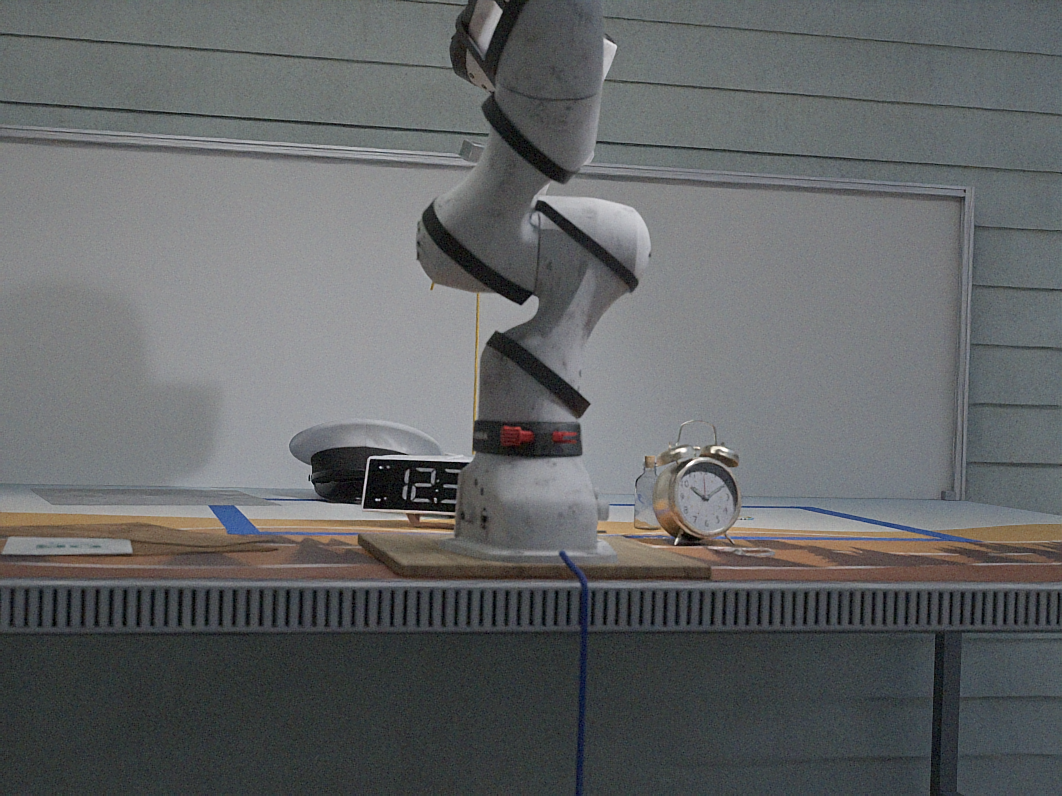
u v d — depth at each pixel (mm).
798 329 3133
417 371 2966
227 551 1851
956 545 2224
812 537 2272
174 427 2870
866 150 3230
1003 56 3304
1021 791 3330
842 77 3219
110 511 2326
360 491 2611
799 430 3136
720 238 3094
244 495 2707
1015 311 3314
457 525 1847
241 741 2976
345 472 2631
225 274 2886
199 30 2939
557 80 1693
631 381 3059
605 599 1670
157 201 2857
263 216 2899
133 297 2850
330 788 3016
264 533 2074
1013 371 3315
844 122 3225
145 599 1562
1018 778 3331
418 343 2966
